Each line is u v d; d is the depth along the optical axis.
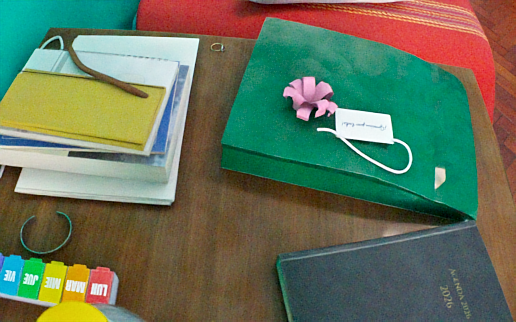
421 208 0.518
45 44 0.650
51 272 0.415
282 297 0.448
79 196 0.489
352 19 1.051
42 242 0.460
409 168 0.503
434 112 0.570
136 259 0.460
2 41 0.577
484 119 0.627
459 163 0.531
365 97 0.550
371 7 1.090
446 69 0.687
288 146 0.501
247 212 0.505
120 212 0.492
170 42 0.650
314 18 1.042
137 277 0.448
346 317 0.412
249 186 0.526
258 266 0.467
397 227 0.507
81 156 0.474
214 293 0.445
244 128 0.510
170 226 0.487
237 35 1.033
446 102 0.587
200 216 0.498
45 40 0.661
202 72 0.635
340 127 0.512
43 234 0.466
